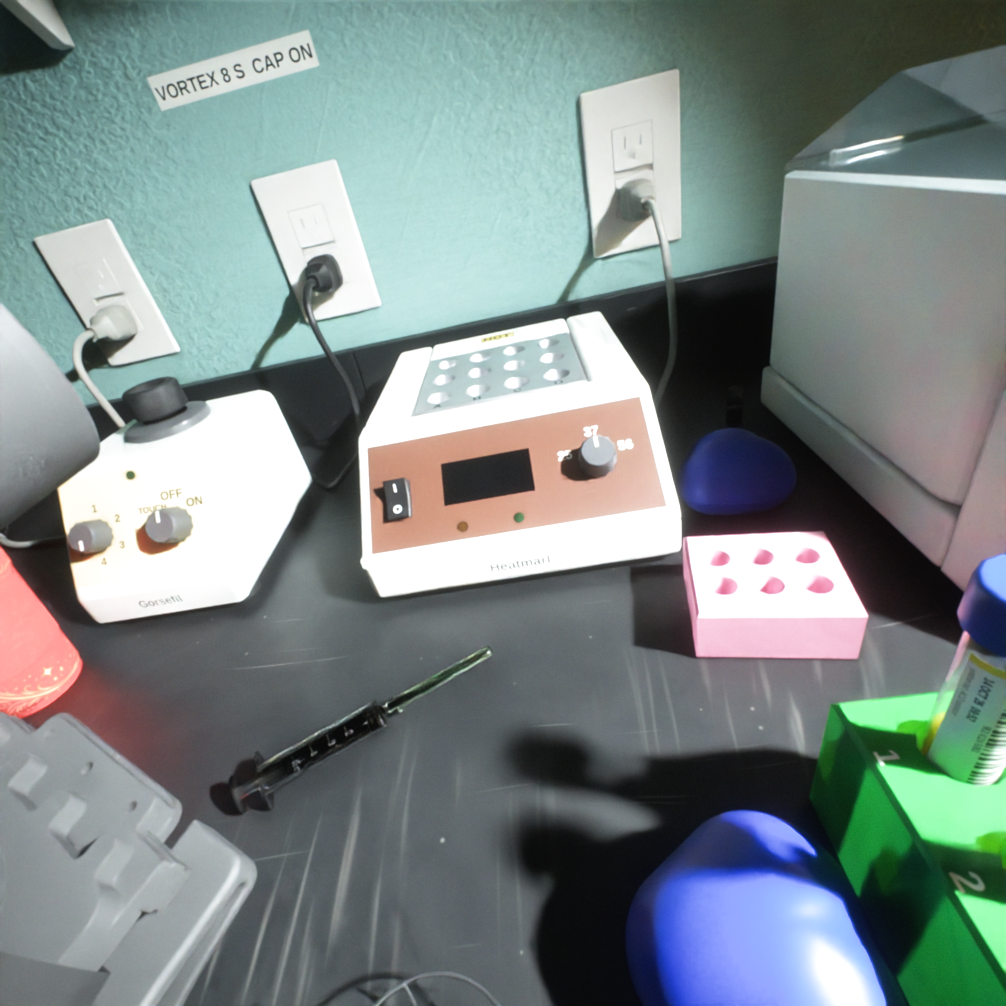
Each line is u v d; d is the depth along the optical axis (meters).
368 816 0.225
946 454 0.239
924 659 0.230
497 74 0.420
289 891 0.207
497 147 0.447
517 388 0.357
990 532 0.221
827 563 0.248
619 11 0.399
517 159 0.452
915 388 0.251
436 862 0.204
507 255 0.493
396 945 0.185
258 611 0.357
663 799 0.206
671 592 0.293
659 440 0.309
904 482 0.271
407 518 0.320
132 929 0.116
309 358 0.539
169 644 0.348
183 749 0.274
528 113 0.434
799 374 0.359
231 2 0.398
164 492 0.349
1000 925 0.114
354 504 0.451
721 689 0.239
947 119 0.433
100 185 0.465
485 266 0.499
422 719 0.259
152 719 0.296
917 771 0.142
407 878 0.202
